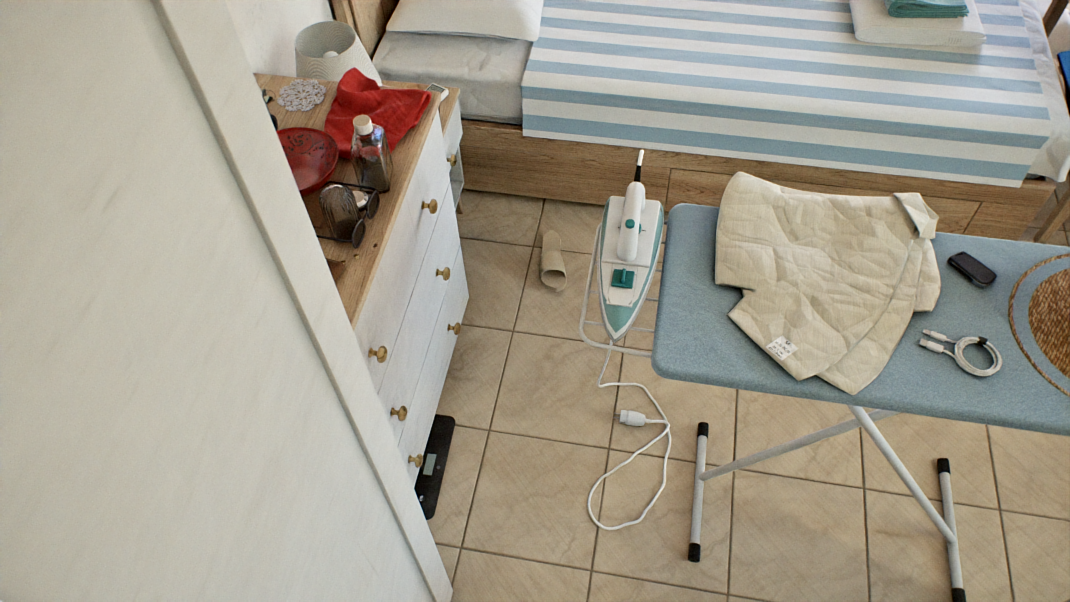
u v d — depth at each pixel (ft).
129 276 1.853
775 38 7.776
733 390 7.484
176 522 2.193
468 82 7.745
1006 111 7.086
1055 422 4.060
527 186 8.643
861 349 4.318
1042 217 8.599
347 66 6.181
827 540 6.649
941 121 7.080
